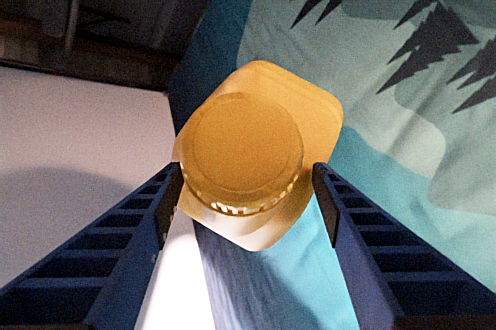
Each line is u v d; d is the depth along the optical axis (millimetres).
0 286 678
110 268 73
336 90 561
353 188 104
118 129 1039
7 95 894
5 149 820
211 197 96
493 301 61
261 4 753
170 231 957
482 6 383
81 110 999
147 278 83
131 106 1116
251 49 781
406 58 459
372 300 67
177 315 846
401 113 462
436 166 420
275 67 170
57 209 816
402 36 465
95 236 79
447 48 414
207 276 924
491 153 371
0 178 780
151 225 86
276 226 132
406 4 461
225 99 103
